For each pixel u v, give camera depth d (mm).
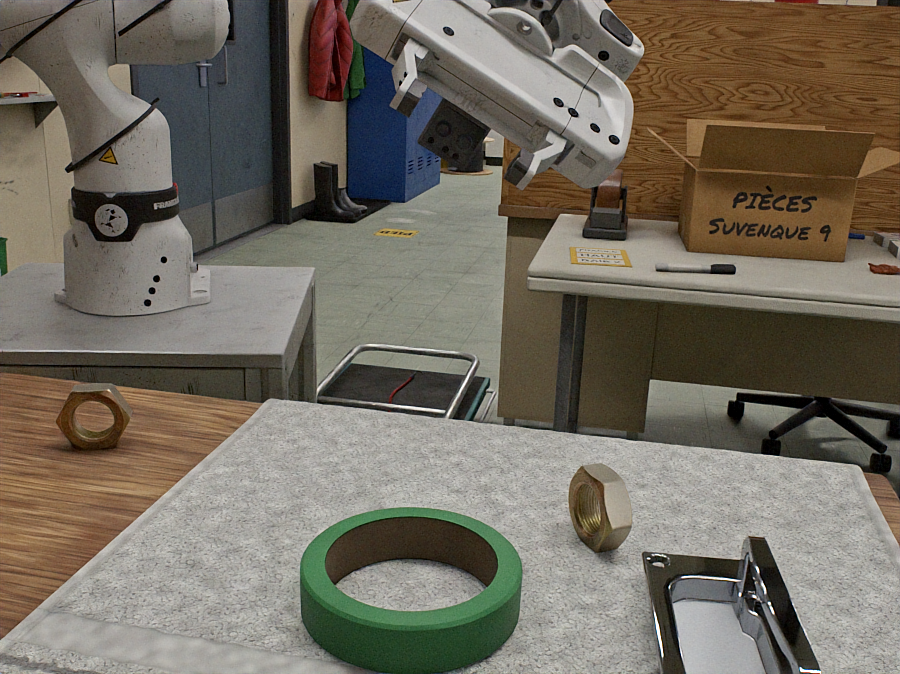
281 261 4773
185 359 892
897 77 1931
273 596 403
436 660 352
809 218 1660
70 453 546
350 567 421
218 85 4851
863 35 1922
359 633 350
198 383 902
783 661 346
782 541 465
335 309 3906
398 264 4799
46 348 886
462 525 423
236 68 5045
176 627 378
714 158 1639
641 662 367
